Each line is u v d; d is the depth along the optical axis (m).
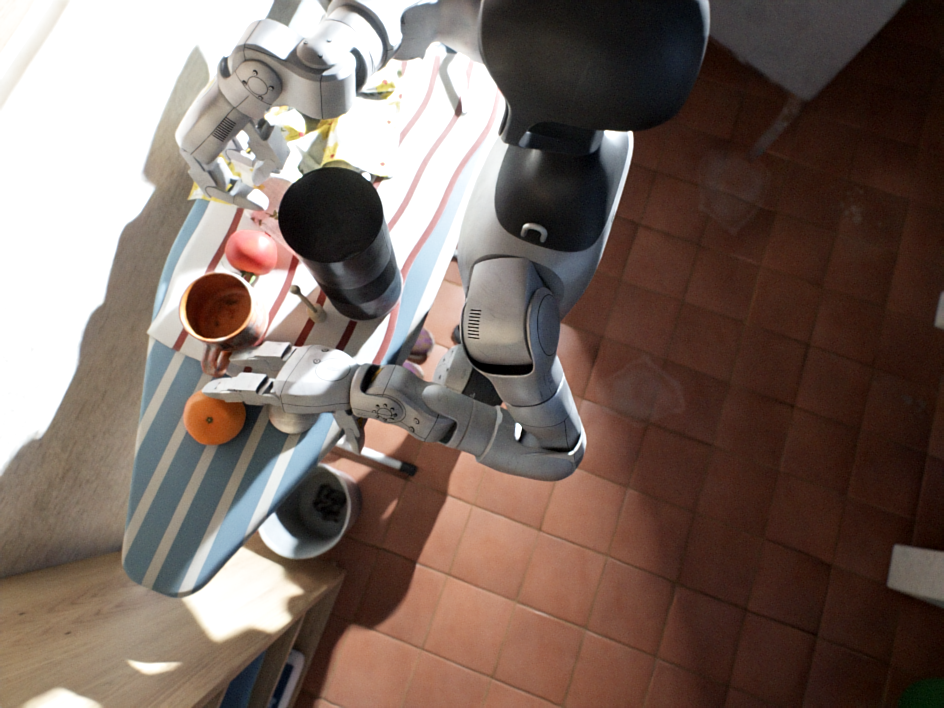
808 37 1.317
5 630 0.586
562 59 0.297
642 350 1.603
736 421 1.561
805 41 1.329
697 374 1.589
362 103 0.748
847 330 1.626
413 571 1.458
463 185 0.740
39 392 0.663
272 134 0.525
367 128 0.744
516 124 0.354
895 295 1.653
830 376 1.594
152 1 0.620
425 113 0.762
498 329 0.452
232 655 0.722
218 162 0.536
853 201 1.720
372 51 0.472
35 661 0.553
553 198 0.446
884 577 1.475
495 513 1.497
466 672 1.407
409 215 0.727
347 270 0.525
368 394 0.557
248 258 0.649
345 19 0.458
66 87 0.557
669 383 1.582
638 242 1.678
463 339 0.478
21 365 0.624
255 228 0.720
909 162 1.754
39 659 0.559
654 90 0.303
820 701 1.405
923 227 1.704
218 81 0.459
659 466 1.530
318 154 0.735
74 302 0.666
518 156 0.465
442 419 0.559
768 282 1.656
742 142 1.760
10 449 0.651
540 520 1.493
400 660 1.410
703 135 1.763
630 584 1.460
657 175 1.729
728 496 1.515
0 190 0.529
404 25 0.512
